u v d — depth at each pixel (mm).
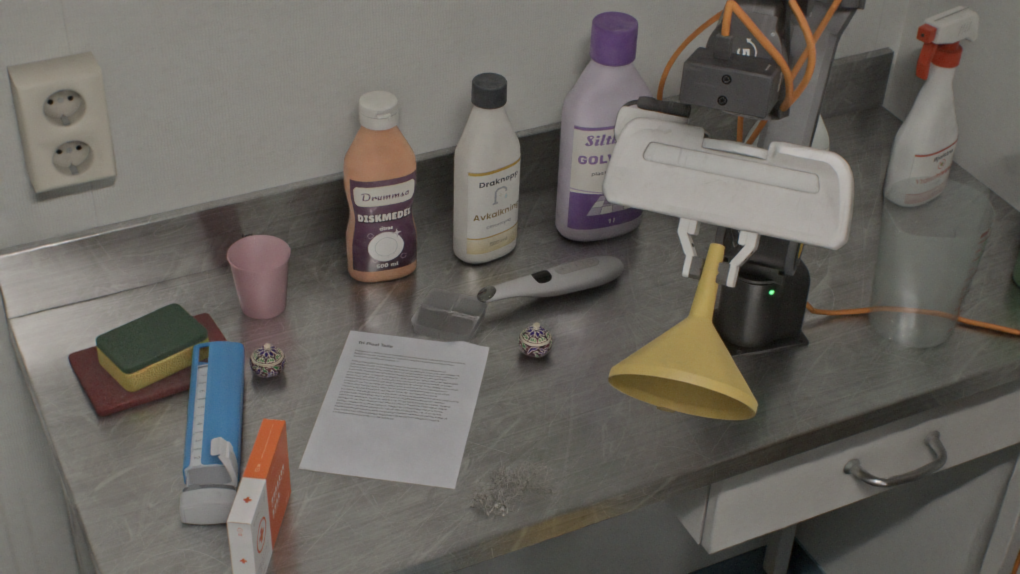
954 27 1671
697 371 1153
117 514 1362
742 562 2501
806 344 1587
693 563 2442
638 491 1415
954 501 2101
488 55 1675
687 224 1225
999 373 1579
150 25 1472
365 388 1509
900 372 1560
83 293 1597
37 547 1794
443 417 1478
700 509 1615
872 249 1731
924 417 1660
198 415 1423
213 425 1408
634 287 1658
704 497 1599
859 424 1517
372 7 1573
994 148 1848
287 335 1571
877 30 1927
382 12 1582
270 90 1575
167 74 1511
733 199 1207
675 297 1646
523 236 1726
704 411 1257
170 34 1487
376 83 1630
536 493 1403
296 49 1561
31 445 1702
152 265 1616
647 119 1227
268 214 1646
